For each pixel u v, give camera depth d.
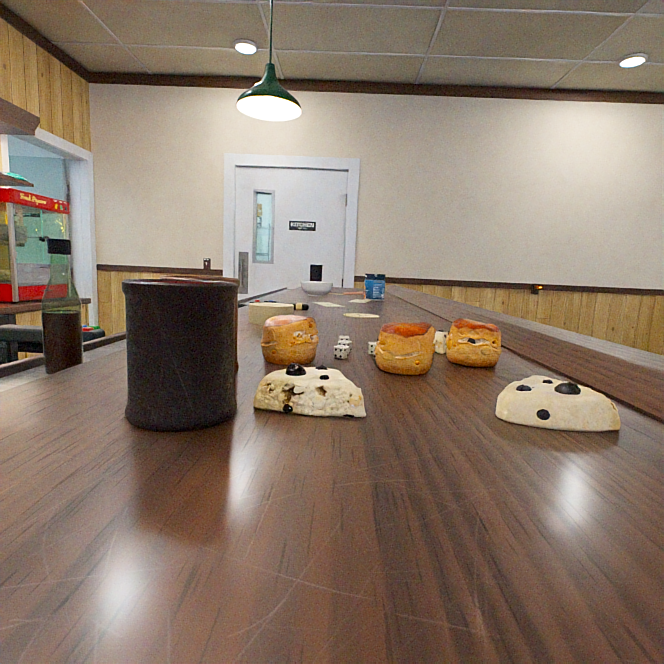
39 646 0.125
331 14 2.876
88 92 3.942
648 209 3.972
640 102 3.824
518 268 4.079
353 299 1.770
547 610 0.148
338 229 4.073
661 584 0.163
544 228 4.020
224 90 3.919
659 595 0.157
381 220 4.048
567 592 0.157
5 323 2.309
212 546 0.173
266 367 0.490
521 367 0.553
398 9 2.789
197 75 3.893
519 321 0.834
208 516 0.194
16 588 0.147
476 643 0.133
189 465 0.242
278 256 4.124
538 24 2.883
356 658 0.126
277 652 0.127
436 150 3.946
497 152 3.934
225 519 0.192
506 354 0.644
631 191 3.953
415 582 0.158
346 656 0.126
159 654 0.124
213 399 0.300
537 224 4.017
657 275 4.055
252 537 0.180
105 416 0.313
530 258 4.063
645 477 0.253
